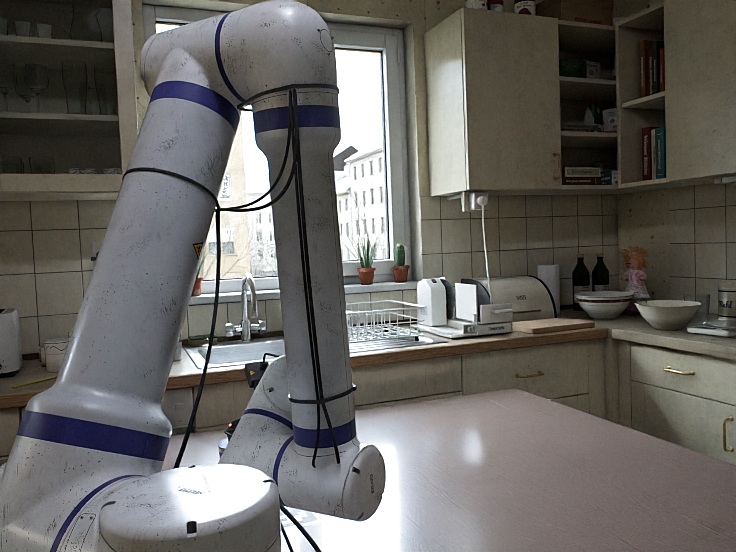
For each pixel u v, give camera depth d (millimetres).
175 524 507
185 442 709
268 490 571
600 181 2754
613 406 2388
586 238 3076
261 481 593
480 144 2464
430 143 2721
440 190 2662
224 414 1880
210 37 789
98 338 685
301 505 844
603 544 1022
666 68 2422
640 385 2292
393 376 2082
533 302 2625
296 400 823
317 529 1117
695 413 2077
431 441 1579
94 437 637
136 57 2297
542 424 1684
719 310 2472
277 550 565
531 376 2244
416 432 1658
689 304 2331
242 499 552
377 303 2675
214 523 510
